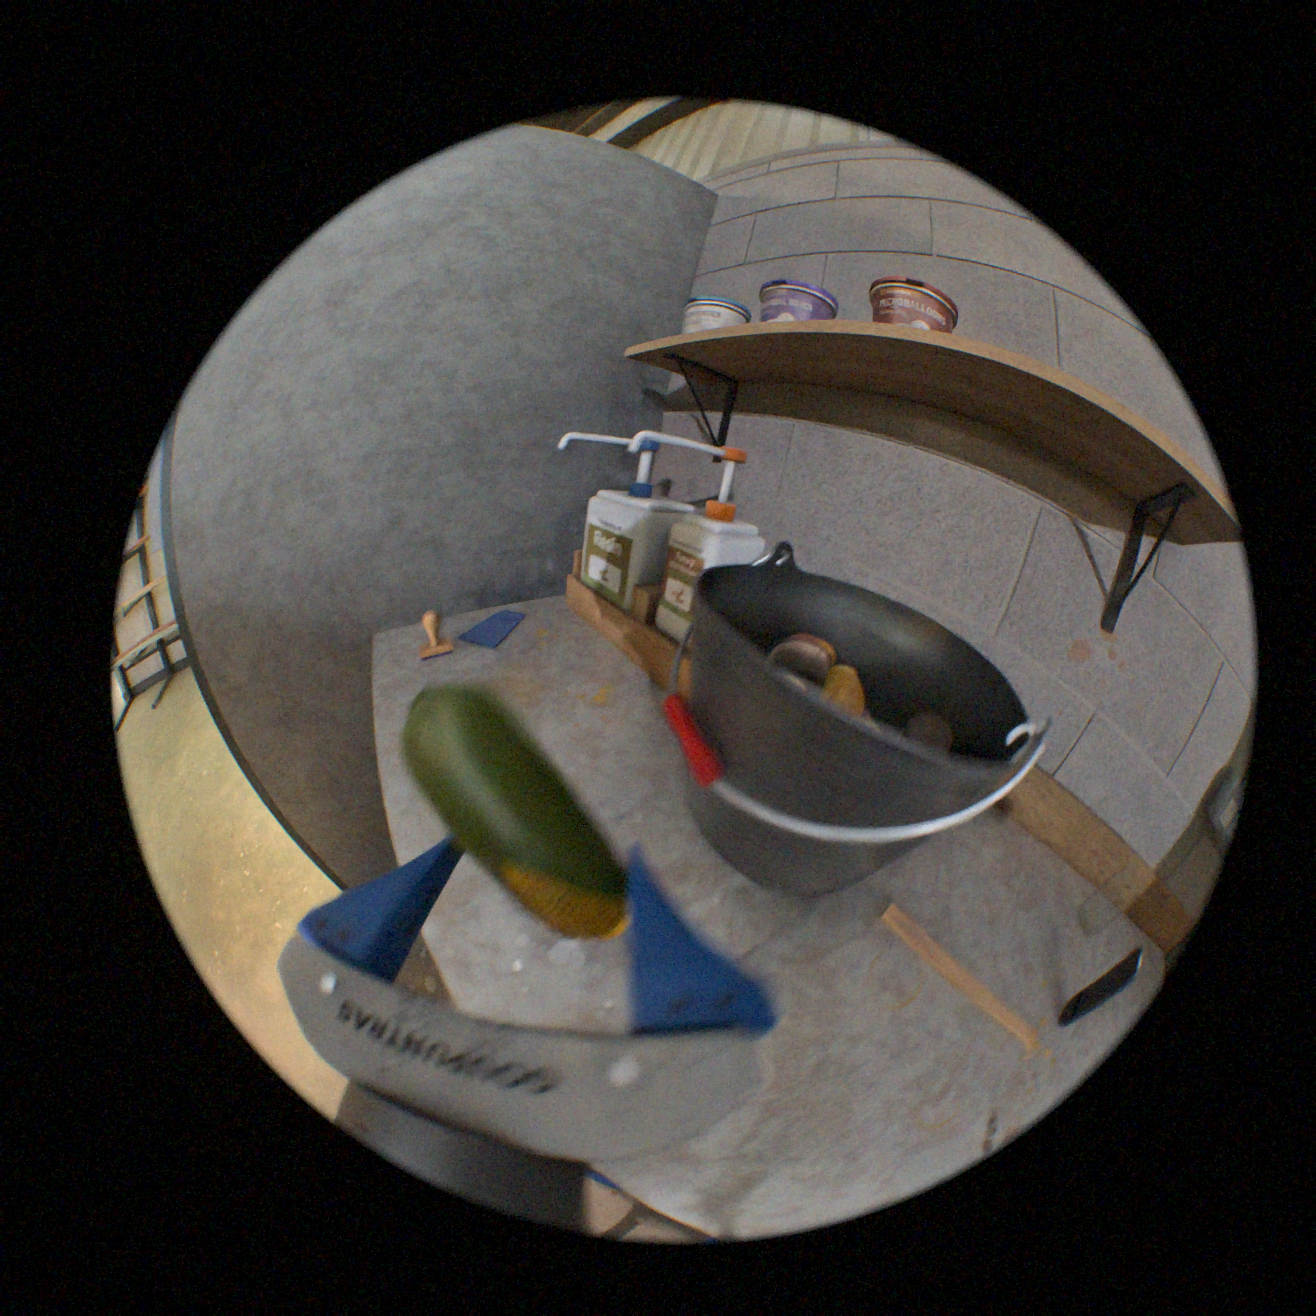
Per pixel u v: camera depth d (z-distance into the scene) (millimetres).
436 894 102
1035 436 241
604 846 147
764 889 296
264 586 328
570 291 430
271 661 388
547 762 135
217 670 266
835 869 240
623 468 796
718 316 424
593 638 642
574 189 207
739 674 208
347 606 499
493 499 630
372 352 271
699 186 294
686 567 485
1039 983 145
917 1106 78
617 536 577
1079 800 295
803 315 327
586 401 633
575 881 119
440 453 497
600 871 129
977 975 188
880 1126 72
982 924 244
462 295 307
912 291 194
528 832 114
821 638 453
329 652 500
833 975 219
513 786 117
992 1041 109
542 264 347
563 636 629
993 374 181
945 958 213
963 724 308
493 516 650
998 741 239
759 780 227
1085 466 201
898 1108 84
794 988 209
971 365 192
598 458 738
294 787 495
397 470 453
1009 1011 130
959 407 311
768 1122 98
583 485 754
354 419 330
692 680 301
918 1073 112
